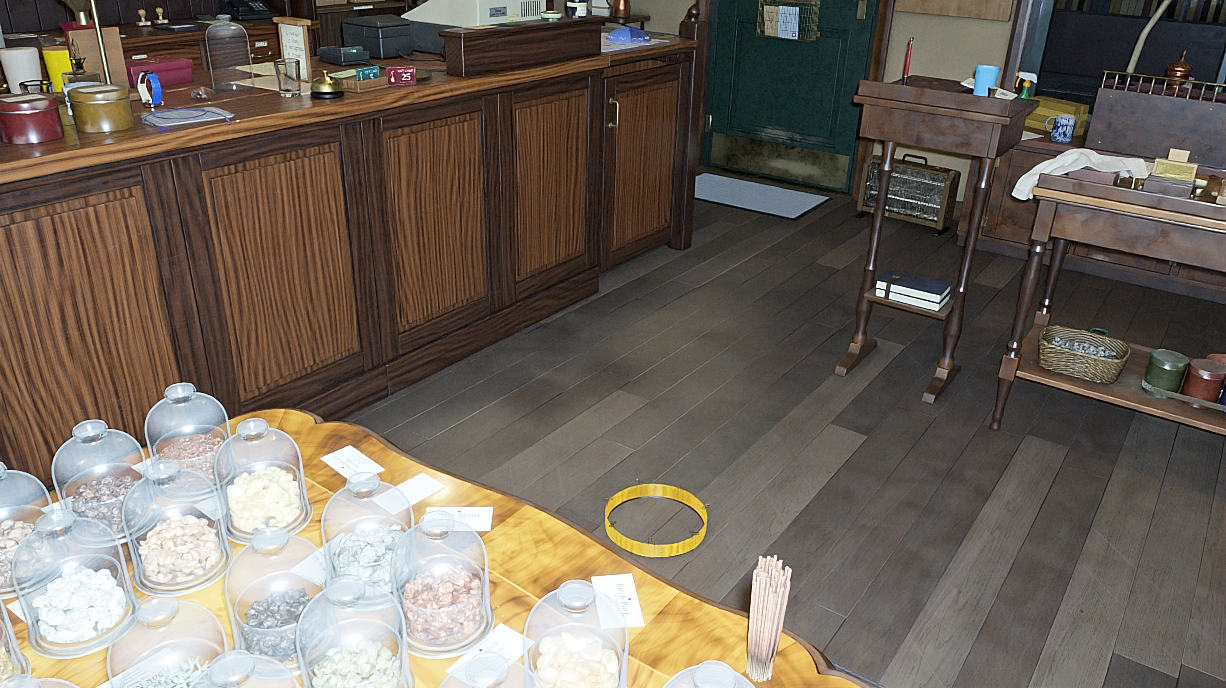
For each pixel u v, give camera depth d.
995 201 4.084
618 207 3.612
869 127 2.693
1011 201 4.046
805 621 1.982
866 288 3.018
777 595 0.771
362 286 2.626
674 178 3.902
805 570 2.136
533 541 0.989
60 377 1.984
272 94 2.414
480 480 2.429
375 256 2.635
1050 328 2.723
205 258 2.191
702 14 5.070
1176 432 2.768
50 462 2.017
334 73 2.717
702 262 3.980
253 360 2.390
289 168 2.319
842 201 4.890
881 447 2.641
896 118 2.637
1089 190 2.337
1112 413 2.865
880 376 3.048
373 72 2.505
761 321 3.427
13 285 1.852
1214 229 2.208
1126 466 2.586
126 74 2.304
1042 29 4.286
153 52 3.538
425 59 2.997
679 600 0.911
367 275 2.630
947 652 1.909
